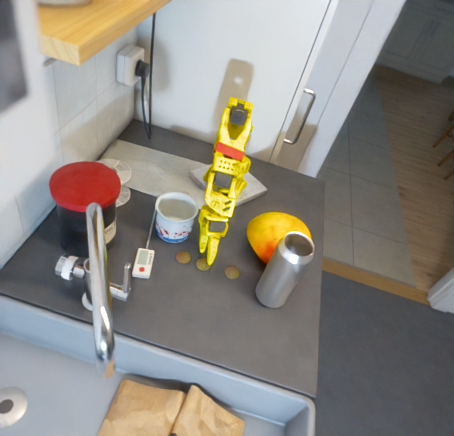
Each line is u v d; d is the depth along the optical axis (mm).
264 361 654
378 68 4759
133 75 873
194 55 935
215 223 719
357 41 1270
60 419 628
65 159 769
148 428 615
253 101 981
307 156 1612
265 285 699
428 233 2553
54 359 692
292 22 835
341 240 2304
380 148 3259
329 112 1459
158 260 755
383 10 1194
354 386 1645
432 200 2858
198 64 948
